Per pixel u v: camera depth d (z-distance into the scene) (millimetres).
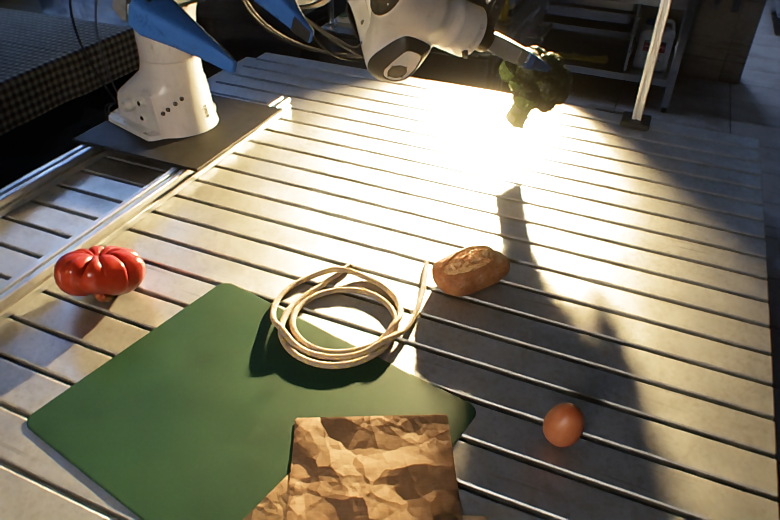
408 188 1186
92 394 779
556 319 905
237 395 782
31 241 1033
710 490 689
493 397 789
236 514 656
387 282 965
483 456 720
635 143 1351
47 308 905
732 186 1214
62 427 739
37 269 934
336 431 740
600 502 676
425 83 1594
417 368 826
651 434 748
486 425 755
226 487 681
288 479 688
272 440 730
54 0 2193
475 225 1092
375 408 770
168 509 659
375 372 817
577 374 822
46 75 1713
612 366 834
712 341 874
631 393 798
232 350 843
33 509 657
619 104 3823
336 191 1173
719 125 3616
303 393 787
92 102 2641
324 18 2224
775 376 2081
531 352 852
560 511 667
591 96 3911
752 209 1149
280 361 829
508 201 1155
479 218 1109
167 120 1233
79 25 1973
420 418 756
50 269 934
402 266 997
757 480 699
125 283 889
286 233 1063
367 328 886
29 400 771
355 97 1525
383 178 1214
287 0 561
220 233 1060
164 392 784
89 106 2661
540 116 1450
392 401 779
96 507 674
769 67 4392
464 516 659
